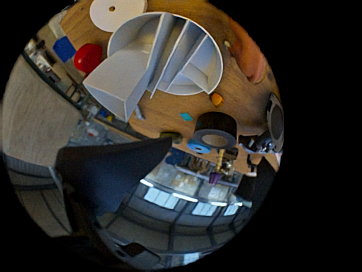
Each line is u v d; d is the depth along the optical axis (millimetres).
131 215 3834
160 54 95
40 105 465
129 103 92
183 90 147
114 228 2337
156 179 4410
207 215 2717
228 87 93
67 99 810
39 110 469
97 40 110
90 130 2028
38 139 512
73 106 898
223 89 104
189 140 400
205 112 188
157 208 3880
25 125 314
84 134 4123
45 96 492
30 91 284
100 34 93
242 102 88
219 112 154
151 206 3976
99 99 106
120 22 61
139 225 3071
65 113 820
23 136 293
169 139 69
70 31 66
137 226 2957
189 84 143
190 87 139
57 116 723
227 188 2997
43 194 1415
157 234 2443
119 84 76
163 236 2276
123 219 3276
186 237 1902
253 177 404
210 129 159
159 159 65
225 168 228
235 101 101
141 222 3403
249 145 91
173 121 323
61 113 765
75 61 106
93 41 112
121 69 80
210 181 195
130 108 111
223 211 2339
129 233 2275
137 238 1984
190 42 69
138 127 656
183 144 527
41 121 525
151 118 395
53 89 577
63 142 891
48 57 977
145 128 594
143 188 4506
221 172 246
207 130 169
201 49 69
